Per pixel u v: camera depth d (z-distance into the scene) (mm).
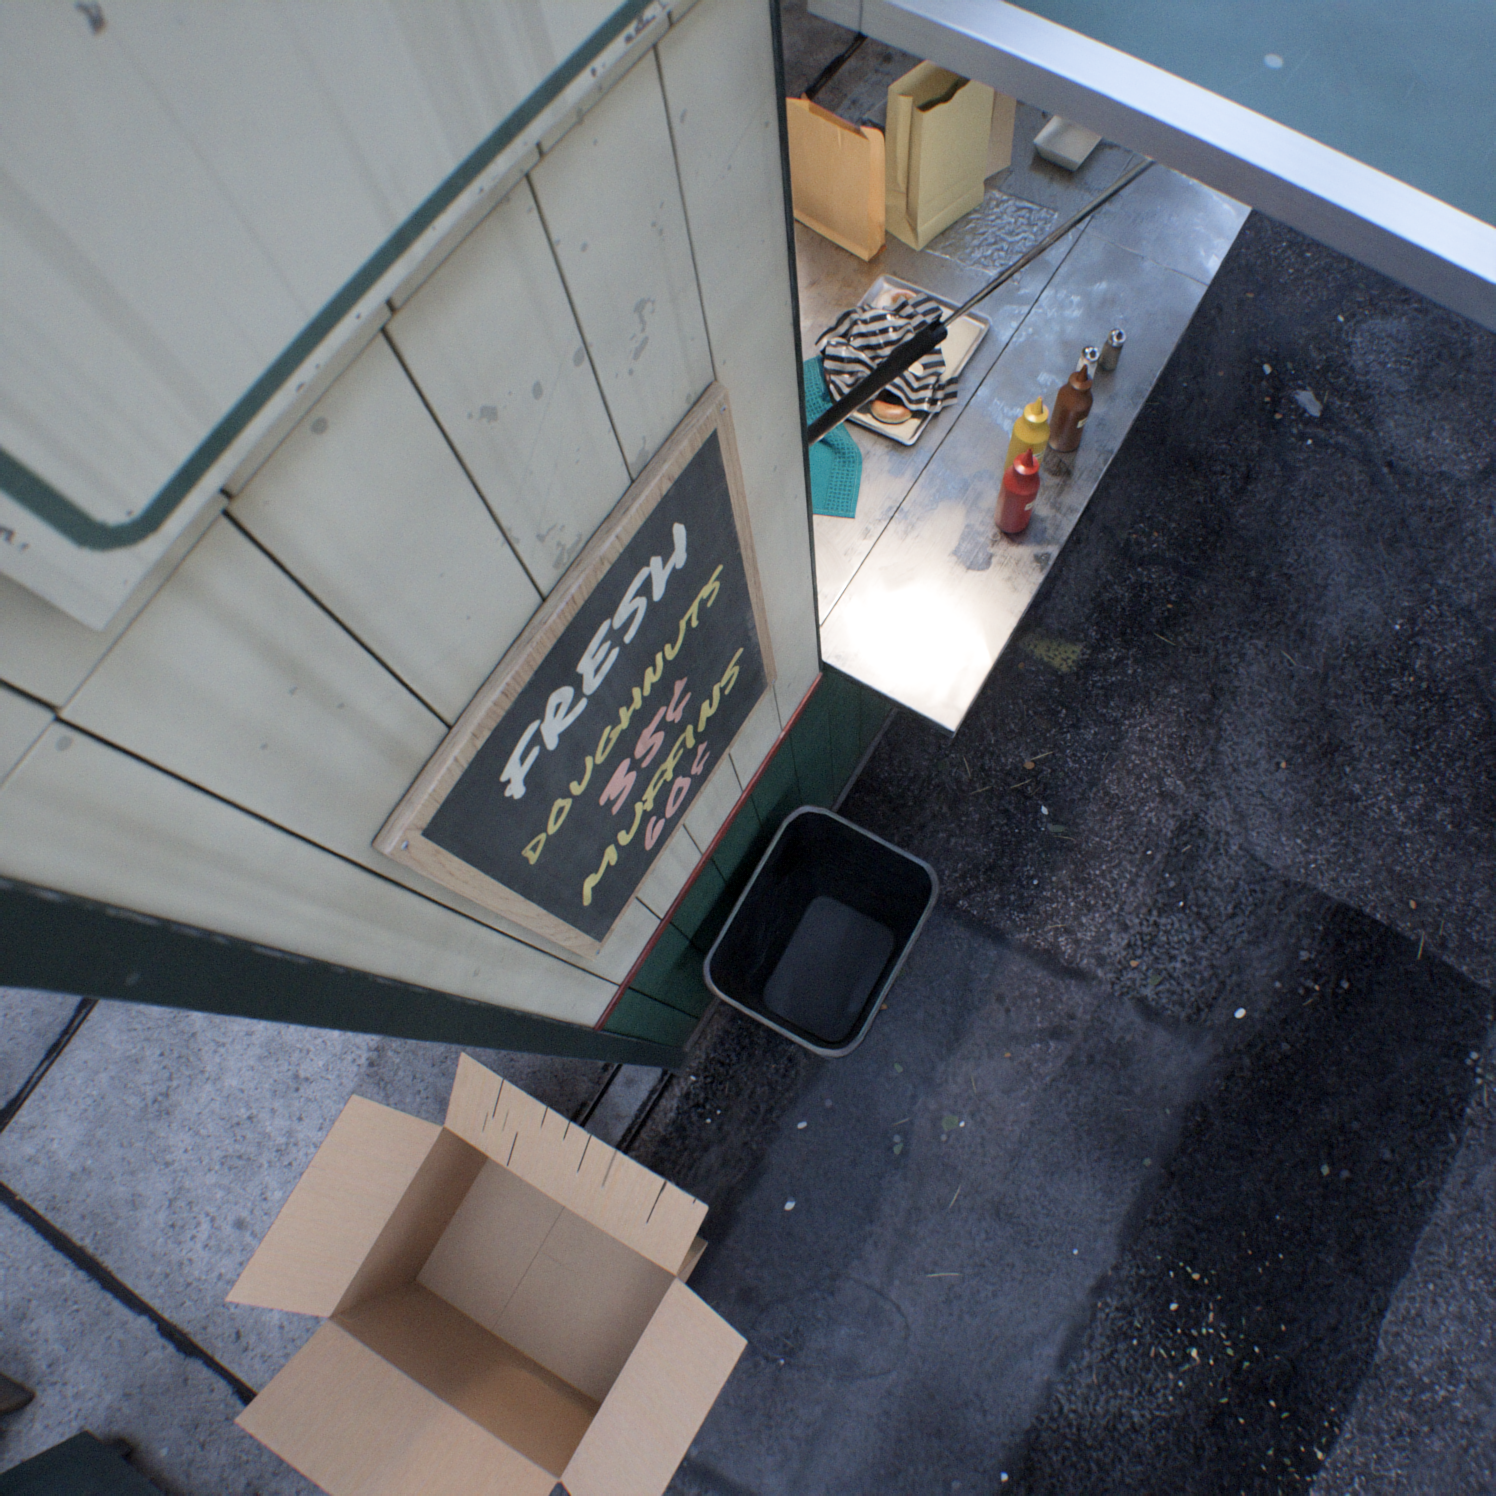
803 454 1070
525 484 640
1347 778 2511
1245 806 2494
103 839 454
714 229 679
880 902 2231
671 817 1246
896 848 1805
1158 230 1930
